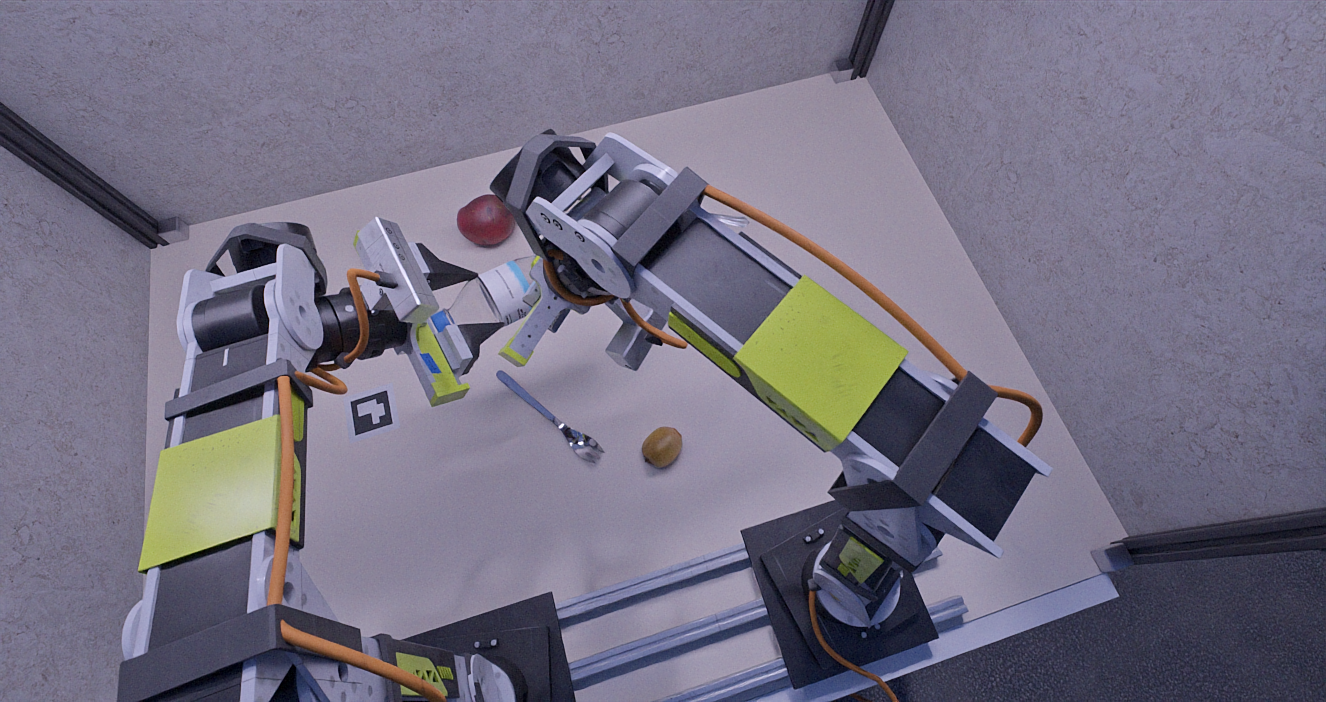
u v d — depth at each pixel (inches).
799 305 13.61
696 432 32.76
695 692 27.34
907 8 36.15
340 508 31.25
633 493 31.53
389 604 29.50
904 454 12.68
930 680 59.60
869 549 17.12
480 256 36.99
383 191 38.84
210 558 12.50
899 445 12.74
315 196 38.70
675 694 27.75
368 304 20.01
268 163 35.49
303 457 14.91
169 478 13.52
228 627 11.32
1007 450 12.77
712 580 29.90
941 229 37.69
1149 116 23.83
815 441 13.46
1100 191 26.86
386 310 20.82
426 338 21.94
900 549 15.06
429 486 31.68
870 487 13.17
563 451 32.38
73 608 26.03
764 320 13.60
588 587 29.79
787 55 40.01
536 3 31.59
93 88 28.80
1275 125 19.88
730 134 40.57
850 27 39.46
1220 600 62.34
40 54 26.84
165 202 35.79
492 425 32.93
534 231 15.99
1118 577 63.20
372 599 29.59
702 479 31.80
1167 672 59.84
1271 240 20.90
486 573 30.04
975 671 59.90
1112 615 61.82
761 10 36.19
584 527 30.88
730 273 13.97
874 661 27.62
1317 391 20.79
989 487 12.48
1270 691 59.20
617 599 28.83
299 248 18.51
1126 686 59.38
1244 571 63.41
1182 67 22.17
